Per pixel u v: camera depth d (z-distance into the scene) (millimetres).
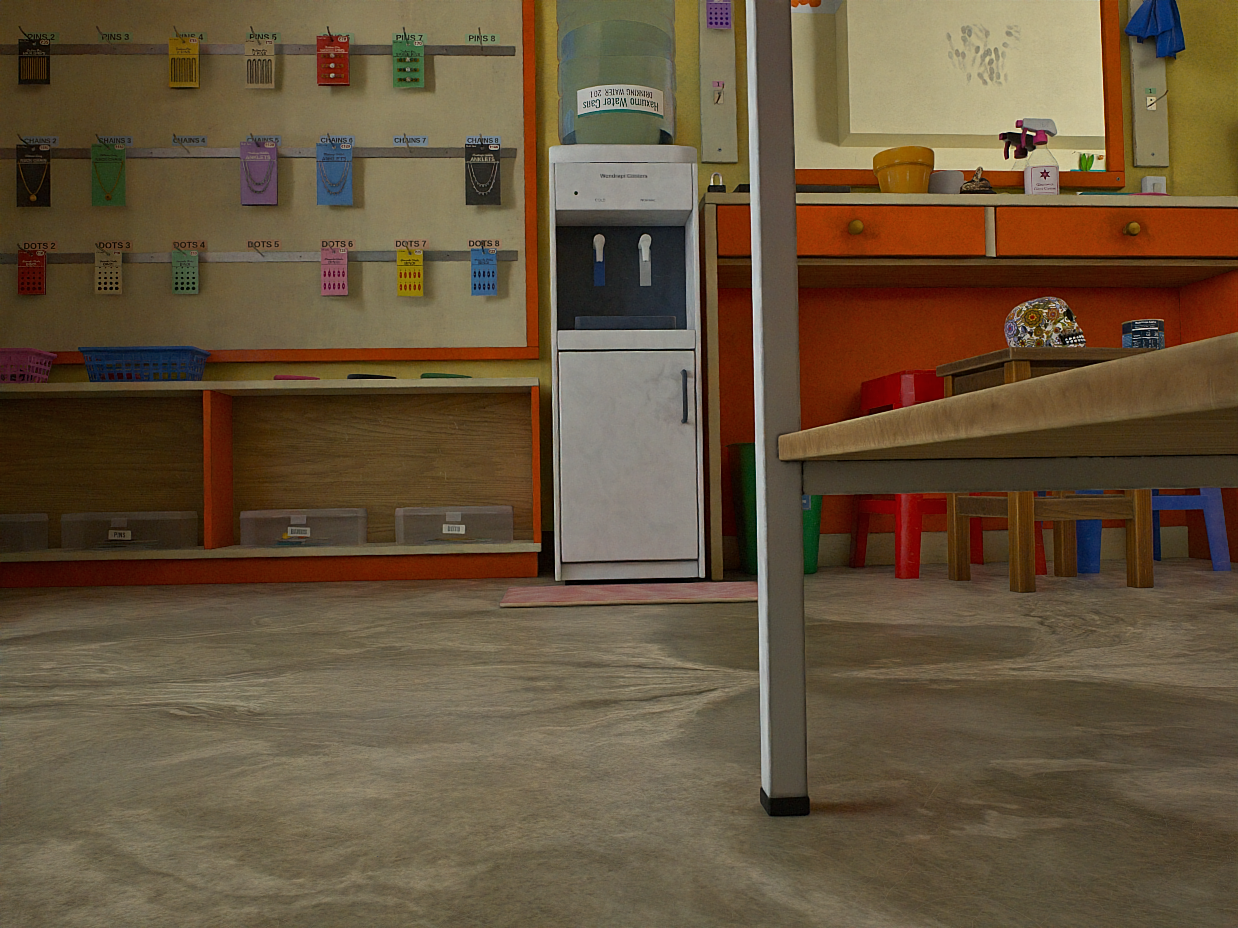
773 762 631
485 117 2482
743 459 2284
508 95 2486
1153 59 2595
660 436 2093
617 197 2099
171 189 2429
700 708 939
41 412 2406
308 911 497
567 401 2082
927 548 2521
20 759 788
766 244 638
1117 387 252
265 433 2439
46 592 2143
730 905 497
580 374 2085
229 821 635
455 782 715
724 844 582
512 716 919
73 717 936
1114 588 1887
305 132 2453
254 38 2449
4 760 786
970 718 879
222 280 2432
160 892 522
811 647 1277
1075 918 473
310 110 2455
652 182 2104
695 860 558
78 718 932
